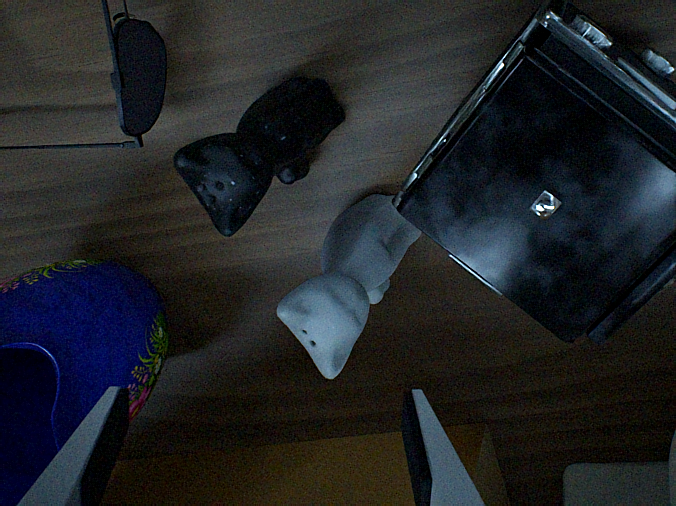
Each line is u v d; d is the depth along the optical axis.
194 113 0.420
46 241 0.468
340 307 0.318
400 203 0.252
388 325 0.429
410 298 0.421
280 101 0.357
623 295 0.250
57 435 0.342
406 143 0.396
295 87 0.390
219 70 0.409
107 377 0.377
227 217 0.306
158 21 0.410
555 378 0.414
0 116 0.450
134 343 0.398
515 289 0.249
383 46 0.385
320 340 0.318
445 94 0.384
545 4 0.298
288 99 0.361
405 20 0.378
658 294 0.387
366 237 0.363
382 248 0.364
